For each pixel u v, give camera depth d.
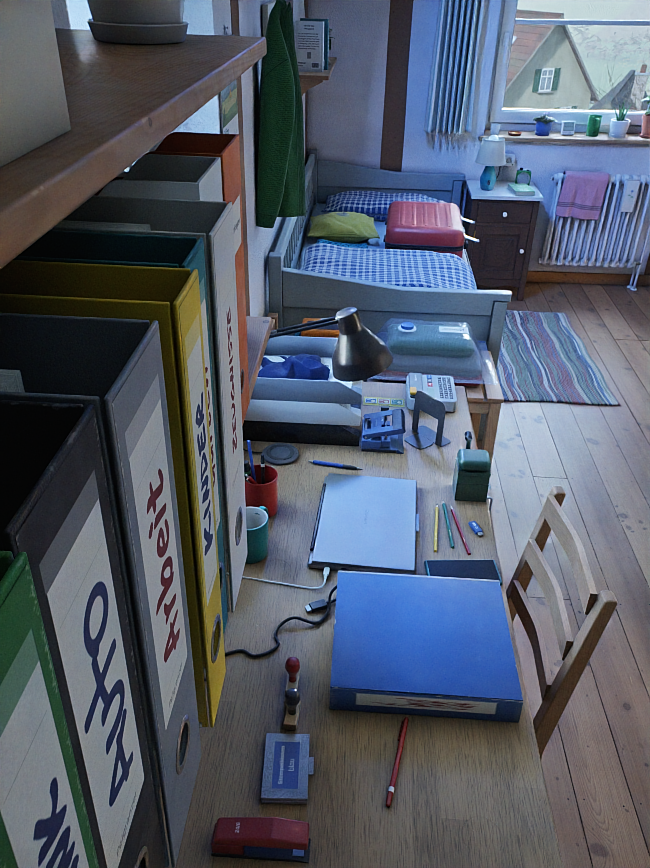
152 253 0.458
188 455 0.411
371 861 1.075
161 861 0.432
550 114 4.791
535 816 1.138
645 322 4.610
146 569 0.348
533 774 1.195
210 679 0.509
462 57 4.383
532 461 3.286
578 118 4.795
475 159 4.786
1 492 0.302
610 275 5.112
